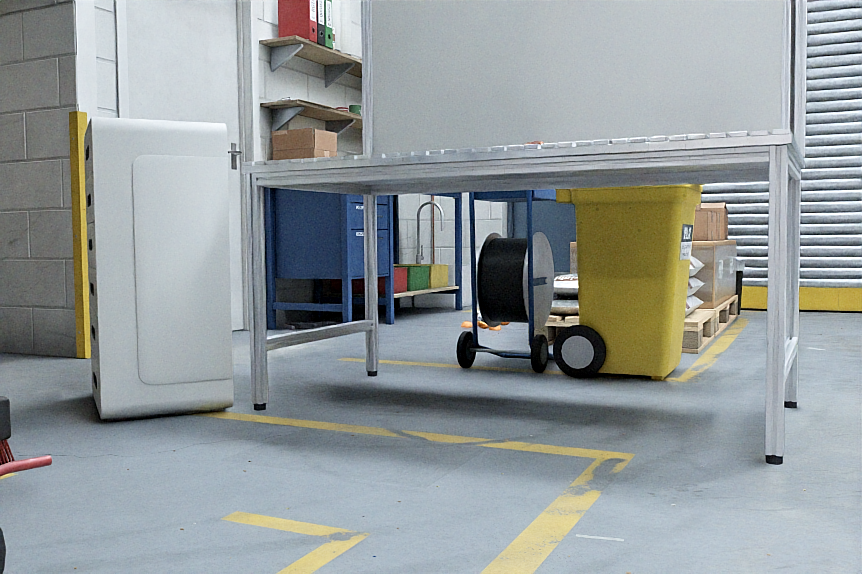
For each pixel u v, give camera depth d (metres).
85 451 2.056
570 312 3.992
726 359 3.500
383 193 3.080
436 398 2.704
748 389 2.810
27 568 1.319
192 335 2.420
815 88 5.545
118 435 2.223
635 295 2.979
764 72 2.521
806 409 2.477
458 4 2.955
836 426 2.253
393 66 3.085
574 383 2.959
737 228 5.806
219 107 4.576
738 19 2.545
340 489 1.727
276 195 4.805
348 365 3.429
